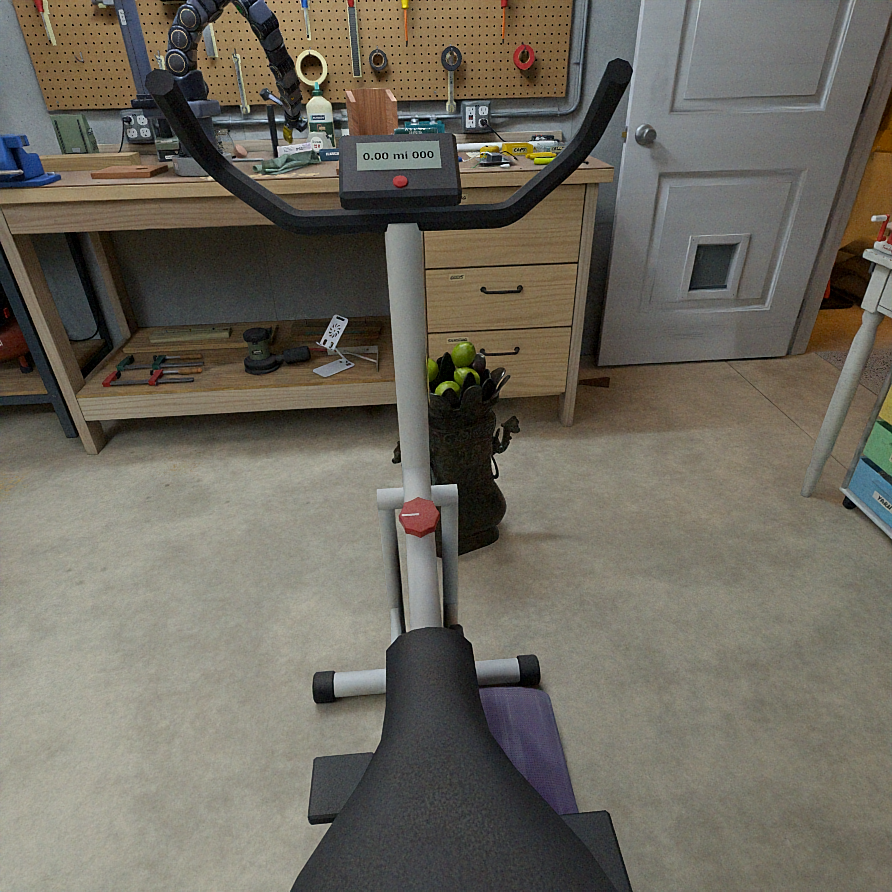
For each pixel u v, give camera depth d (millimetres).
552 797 1053
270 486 1984
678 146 2216
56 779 1180
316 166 1875
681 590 1565
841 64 2115
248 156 2108
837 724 1246
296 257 2460
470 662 533
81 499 1944
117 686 1355
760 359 2734
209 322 2576
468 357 1493
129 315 2480
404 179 636
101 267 2330
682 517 1812
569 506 1866
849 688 1316
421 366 783
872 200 3327
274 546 1737
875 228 3414
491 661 1326
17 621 1520
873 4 2027
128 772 1189
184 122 607
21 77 2064
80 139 2041
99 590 1604
